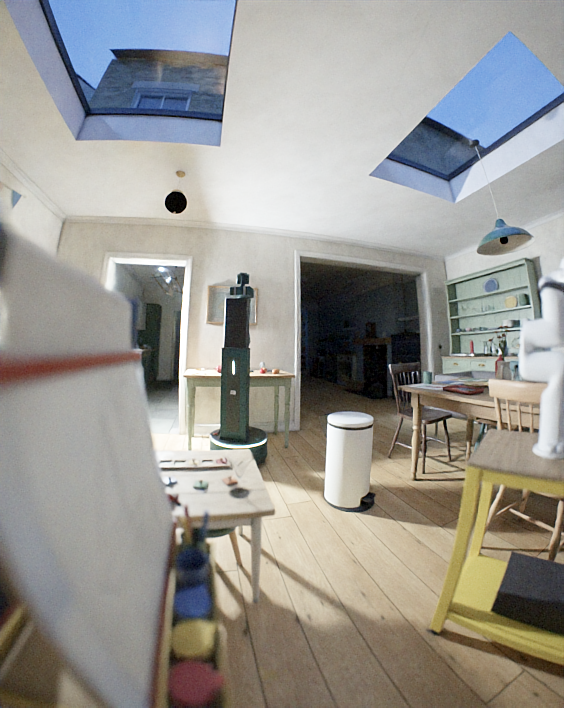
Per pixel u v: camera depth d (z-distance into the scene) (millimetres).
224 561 910
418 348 4038
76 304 336
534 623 252
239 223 3131
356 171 2046
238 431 1986
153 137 1703
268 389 2985
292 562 911
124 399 476
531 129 1368
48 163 1744
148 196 2459
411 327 4752
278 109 1450
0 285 199
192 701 137
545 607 257
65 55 1081
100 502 274
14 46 726
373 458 2048
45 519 164
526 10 498
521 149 1504
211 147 1810
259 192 2450
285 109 1448
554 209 2002
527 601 306
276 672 387
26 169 1751
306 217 2941
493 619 340
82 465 263
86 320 370
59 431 237
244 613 626
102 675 103
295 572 846
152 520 434
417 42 876
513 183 1801
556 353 507
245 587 759
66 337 304
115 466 356
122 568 254
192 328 2907
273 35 952
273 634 534
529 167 1540
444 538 915
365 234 3314
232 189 2398
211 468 1015
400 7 720
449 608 449
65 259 2681
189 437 2227
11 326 197
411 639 436
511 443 603
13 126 1259
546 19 484
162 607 297
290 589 748
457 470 1591
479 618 365
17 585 103
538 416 828
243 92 1318
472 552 650
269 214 2896
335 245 3497
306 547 1012
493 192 2008
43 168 1792
